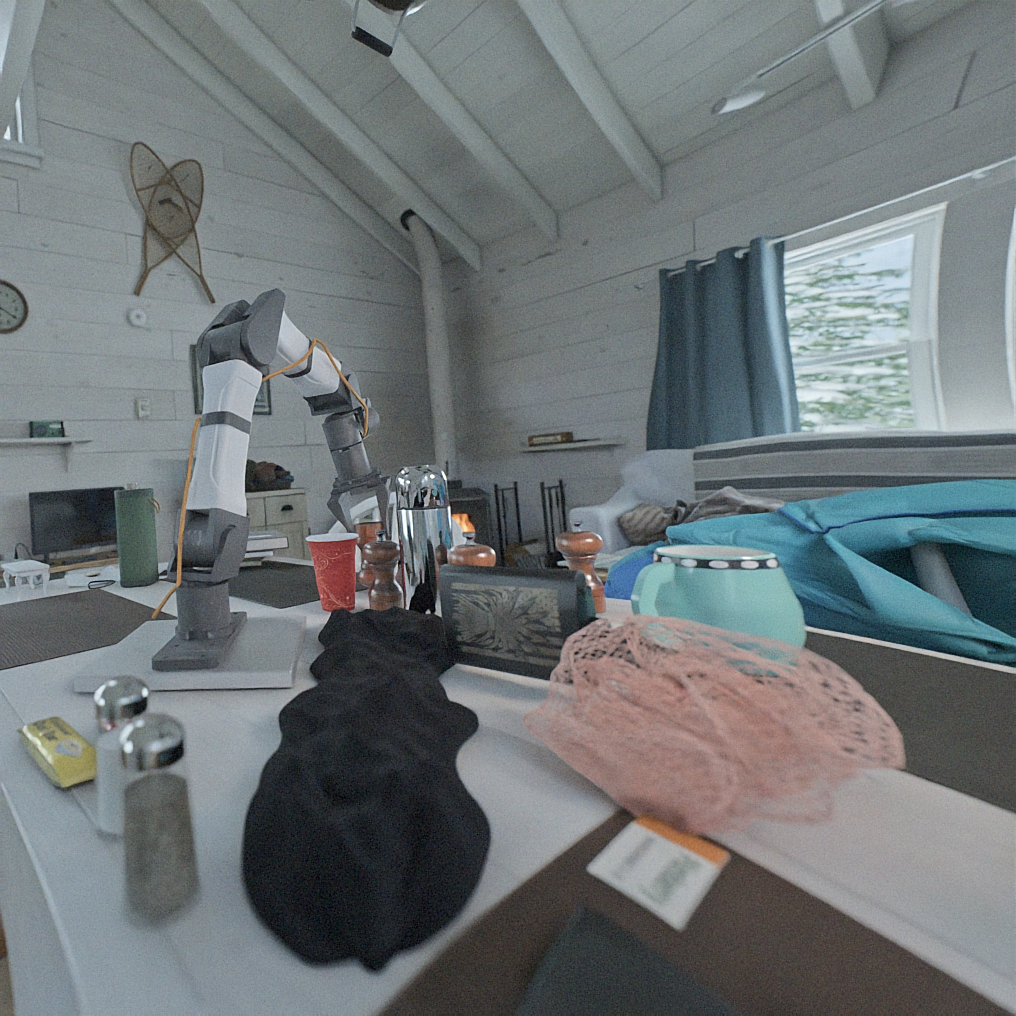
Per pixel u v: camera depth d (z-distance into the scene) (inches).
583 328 164.66
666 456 136.28
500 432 187.50
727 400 135.20
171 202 148.58
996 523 25.79
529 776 14.74
